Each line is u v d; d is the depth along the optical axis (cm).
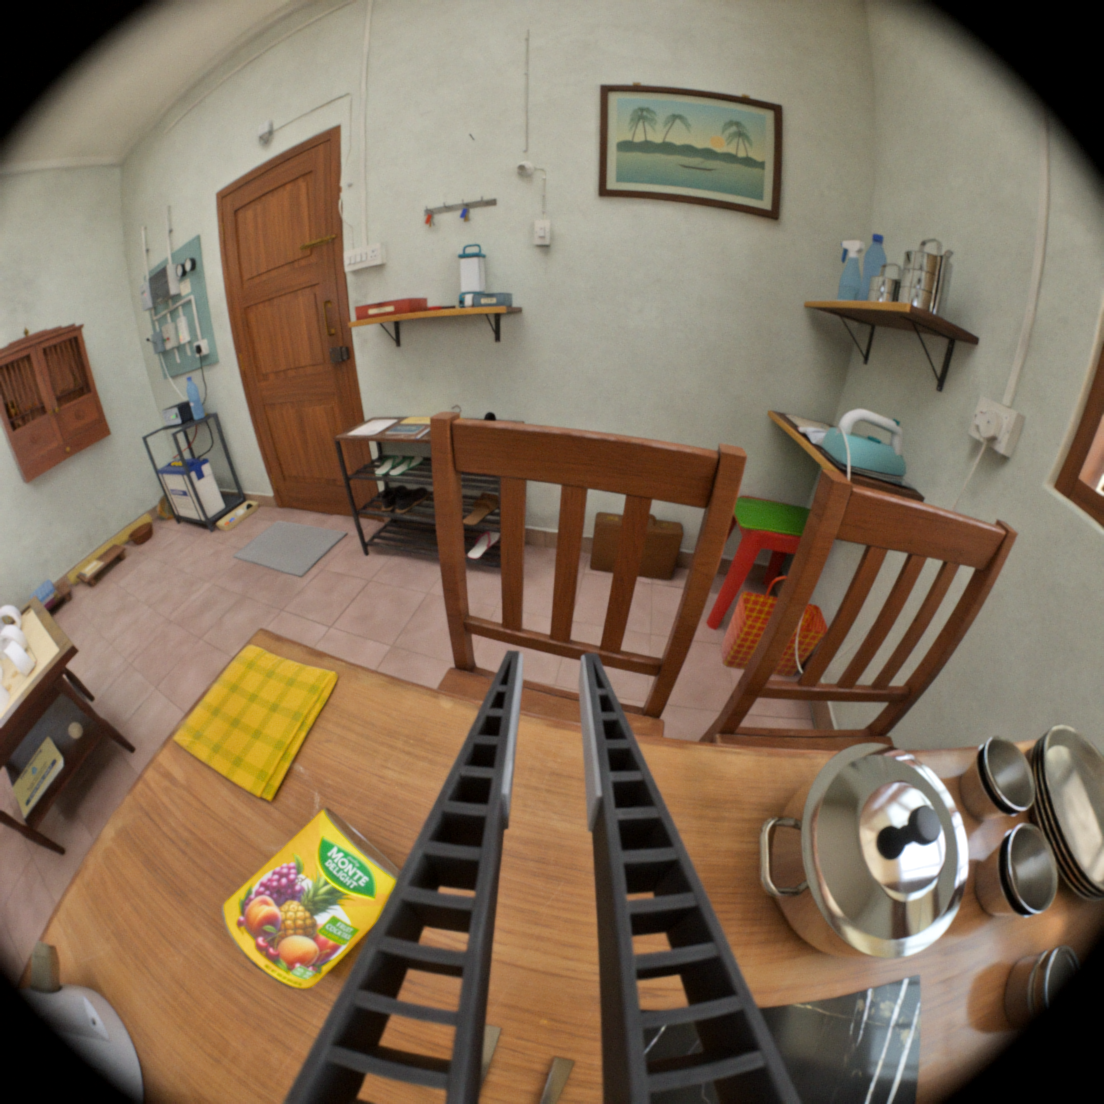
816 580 41.5
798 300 94.8
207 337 151.1
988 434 39.7
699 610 49.8
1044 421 27.5
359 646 130.4
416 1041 10.4
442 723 31.0
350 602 149.5
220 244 117.4
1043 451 28.8
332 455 184.1
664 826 5.9
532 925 17.8
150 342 161.4
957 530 33.0
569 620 59.0
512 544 55.3
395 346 141.3
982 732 36.9
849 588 42.8
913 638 42.8
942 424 57.8
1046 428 27.3
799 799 19.9
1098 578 17.5
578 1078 8.8
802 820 17.0
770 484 137.3
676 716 109.2
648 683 120.1
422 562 173.0
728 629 126.1
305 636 132.3
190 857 16.8
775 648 47.8
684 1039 10.2
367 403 160.5
